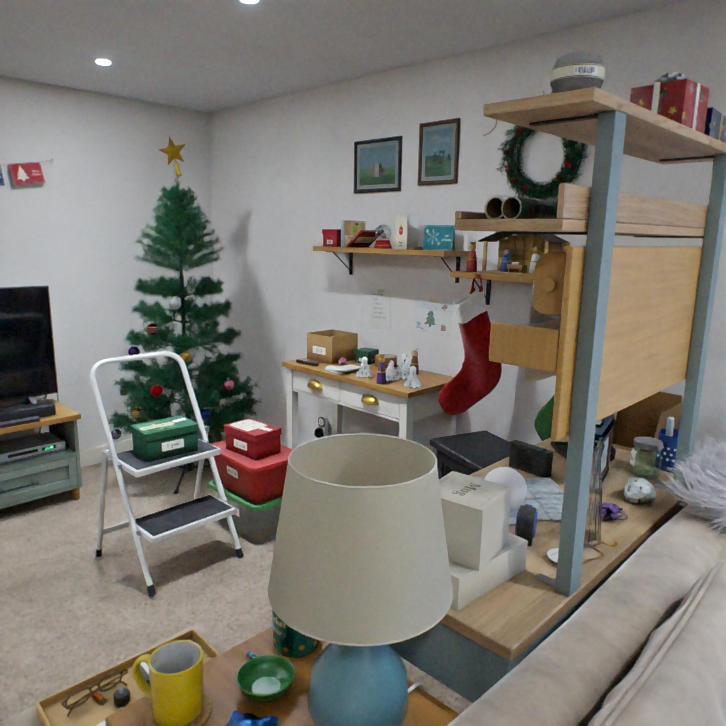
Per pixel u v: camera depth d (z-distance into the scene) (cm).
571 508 101.8
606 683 80.6
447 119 253.6
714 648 76.5
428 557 76.3
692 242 196.2
